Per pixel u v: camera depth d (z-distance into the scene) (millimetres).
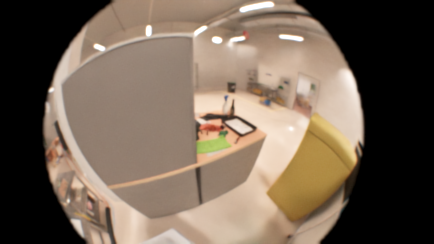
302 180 717
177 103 458
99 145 345
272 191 1161
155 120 449
